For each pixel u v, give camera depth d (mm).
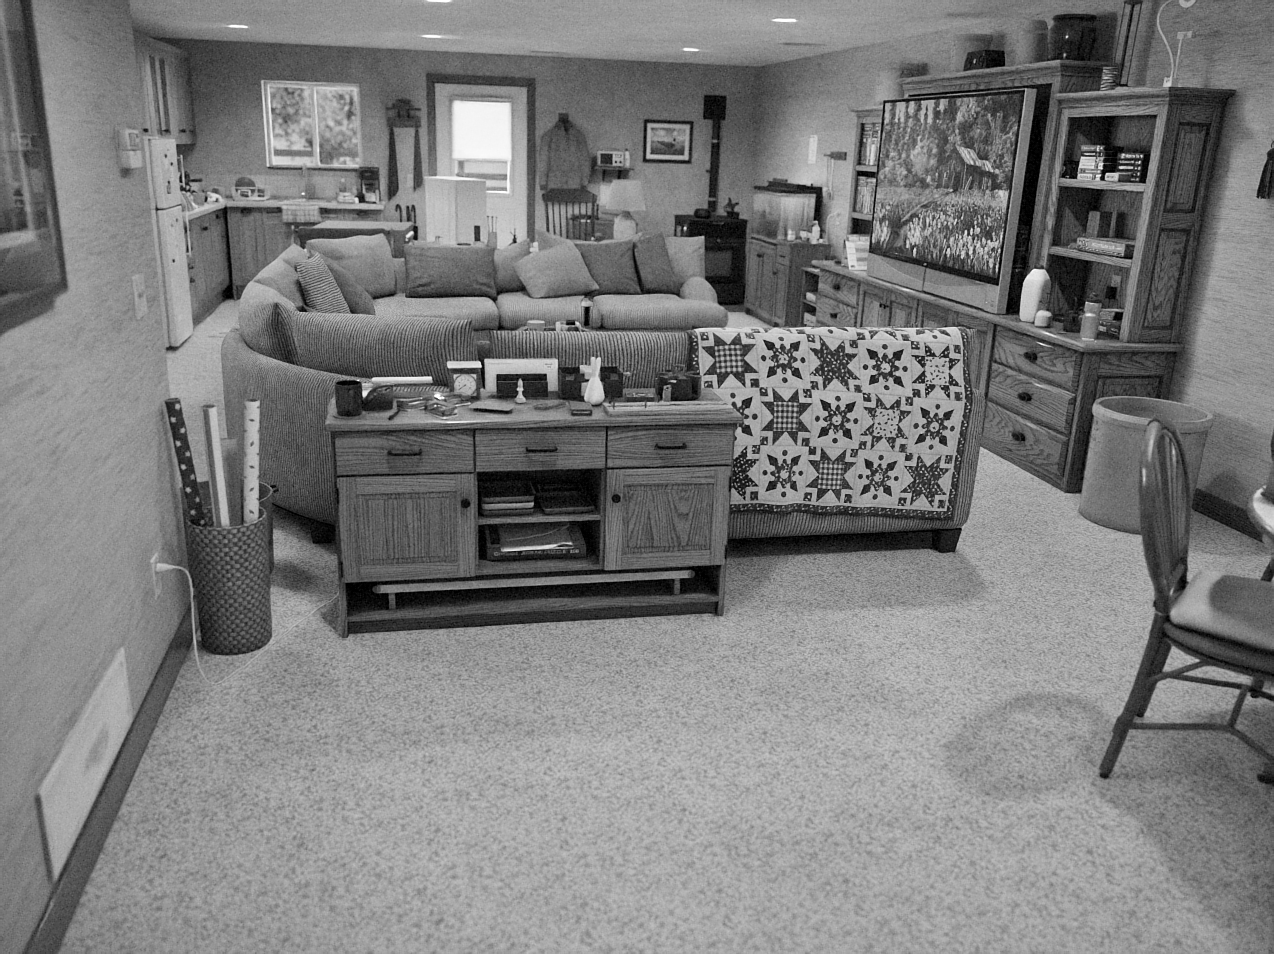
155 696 2826
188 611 3267
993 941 2152
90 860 2251
